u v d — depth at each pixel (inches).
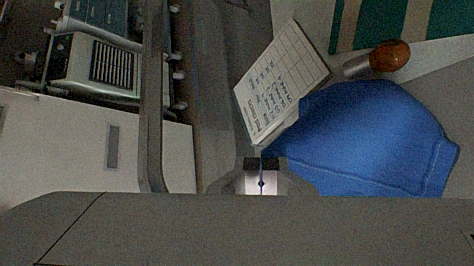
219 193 4.58
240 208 3.76
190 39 88.06
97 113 59.27
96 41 68.16
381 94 6.45
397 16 7.44
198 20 18.01
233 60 13.79
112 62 69.36
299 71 9.56
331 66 8.95
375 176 6.73
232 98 13.27
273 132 10.62
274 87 10.48
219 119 13.88
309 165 6.41
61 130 53.02
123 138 60.85
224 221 3.54
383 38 7.62
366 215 3.53
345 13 8.68
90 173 53.25
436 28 6.65
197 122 74.70
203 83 15.93
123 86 67.88
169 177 64.42
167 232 3.40
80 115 56.66
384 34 7.62
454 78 6.24
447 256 2.92
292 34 10.13
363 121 6.44
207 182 13.77
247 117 11.54
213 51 15.63
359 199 3.87
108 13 75.74
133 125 63.86
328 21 9.36
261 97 11.01
